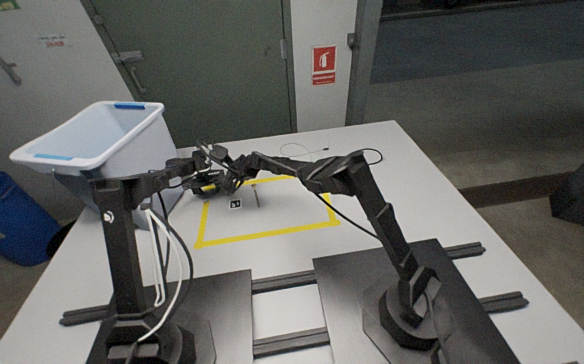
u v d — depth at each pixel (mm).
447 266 653
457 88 3032
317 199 903
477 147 2166
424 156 1044
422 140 2295
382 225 430
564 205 1521
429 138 2311
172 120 1436
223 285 653
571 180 1542
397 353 514
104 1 1031
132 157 695
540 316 587
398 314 503
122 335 427
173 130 1481
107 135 857
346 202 884
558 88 2871
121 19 1080
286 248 763
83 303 677
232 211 886
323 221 829
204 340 554
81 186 698
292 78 1372
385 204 441
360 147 1118
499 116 2512
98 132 826
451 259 696
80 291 703
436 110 2677
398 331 499
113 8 1050
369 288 615
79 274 742
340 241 769
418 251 689
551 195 1699
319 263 681
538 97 2746
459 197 869
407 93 3016
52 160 600
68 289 709
